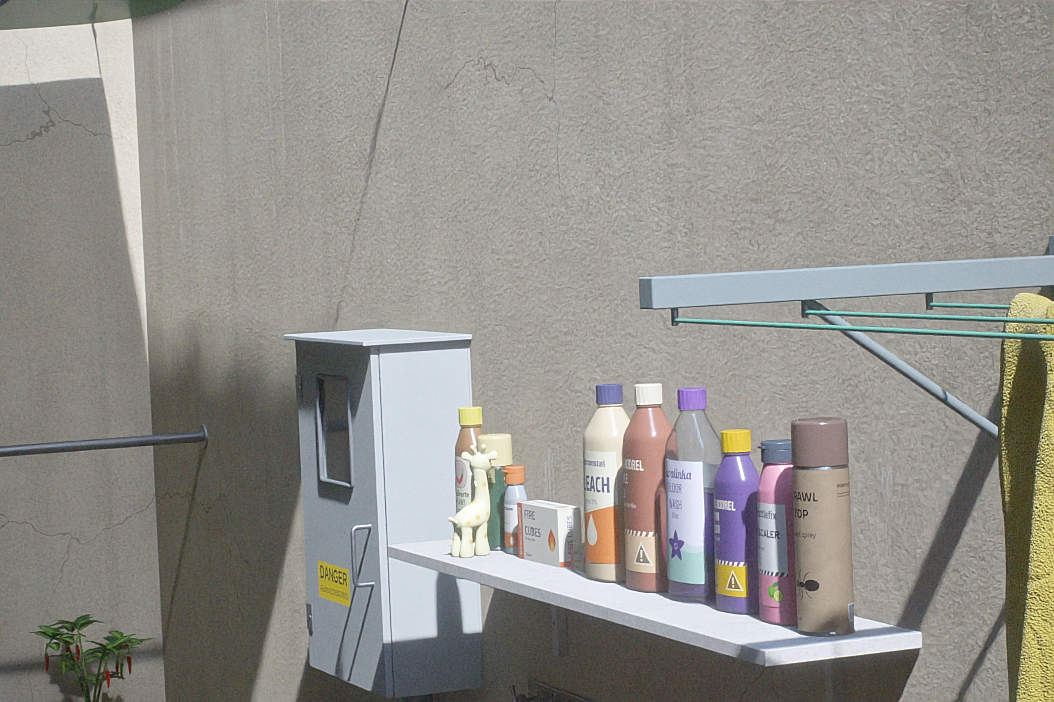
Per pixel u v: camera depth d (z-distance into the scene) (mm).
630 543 3360
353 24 4512
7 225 5696
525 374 3929
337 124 4616
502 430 4022
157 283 5727
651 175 3506
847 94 3033
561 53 3744
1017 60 2719
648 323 3541
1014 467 2464
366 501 4114
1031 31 2694
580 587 3414
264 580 5157
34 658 5751
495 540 3817
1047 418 2376
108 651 5634
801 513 2954
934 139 2872
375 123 4444
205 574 5525
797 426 2951
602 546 3442
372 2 4422
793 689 3235
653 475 3326
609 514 3433
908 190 2926
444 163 4172
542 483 3896
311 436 4338
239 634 5330
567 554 3613
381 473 4071
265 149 4990
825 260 3102
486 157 4015
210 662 5531
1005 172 2751
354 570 4091
